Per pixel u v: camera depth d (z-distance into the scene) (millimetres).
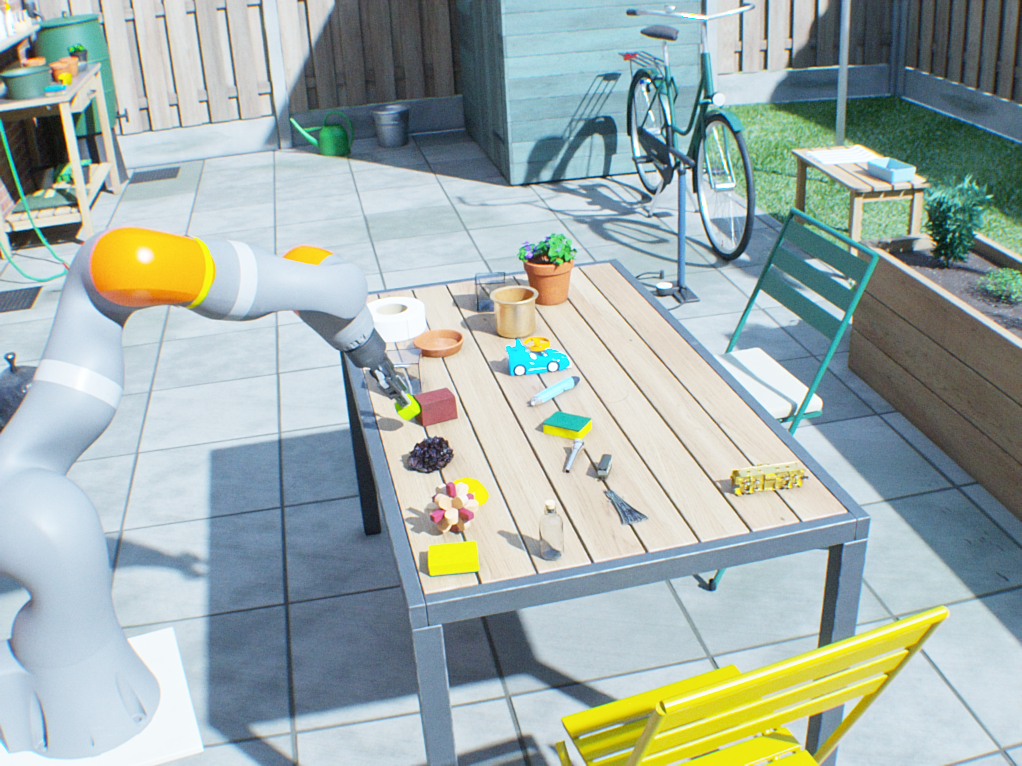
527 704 2492
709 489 1921
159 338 4623
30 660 1554
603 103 6321
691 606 2790
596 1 6050
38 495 1475
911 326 3511
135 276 1577
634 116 6217
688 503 1884
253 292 1778
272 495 3398
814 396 2736
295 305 1834
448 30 7626
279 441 3721
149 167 7536
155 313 4898
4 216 5998
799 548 1801
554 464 2028
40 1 6918
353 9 7420
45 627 1522
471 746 2379
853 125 7544
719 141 7225
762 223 5612
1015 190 5967
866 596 2777
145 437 3793
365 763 2342
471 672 2603
